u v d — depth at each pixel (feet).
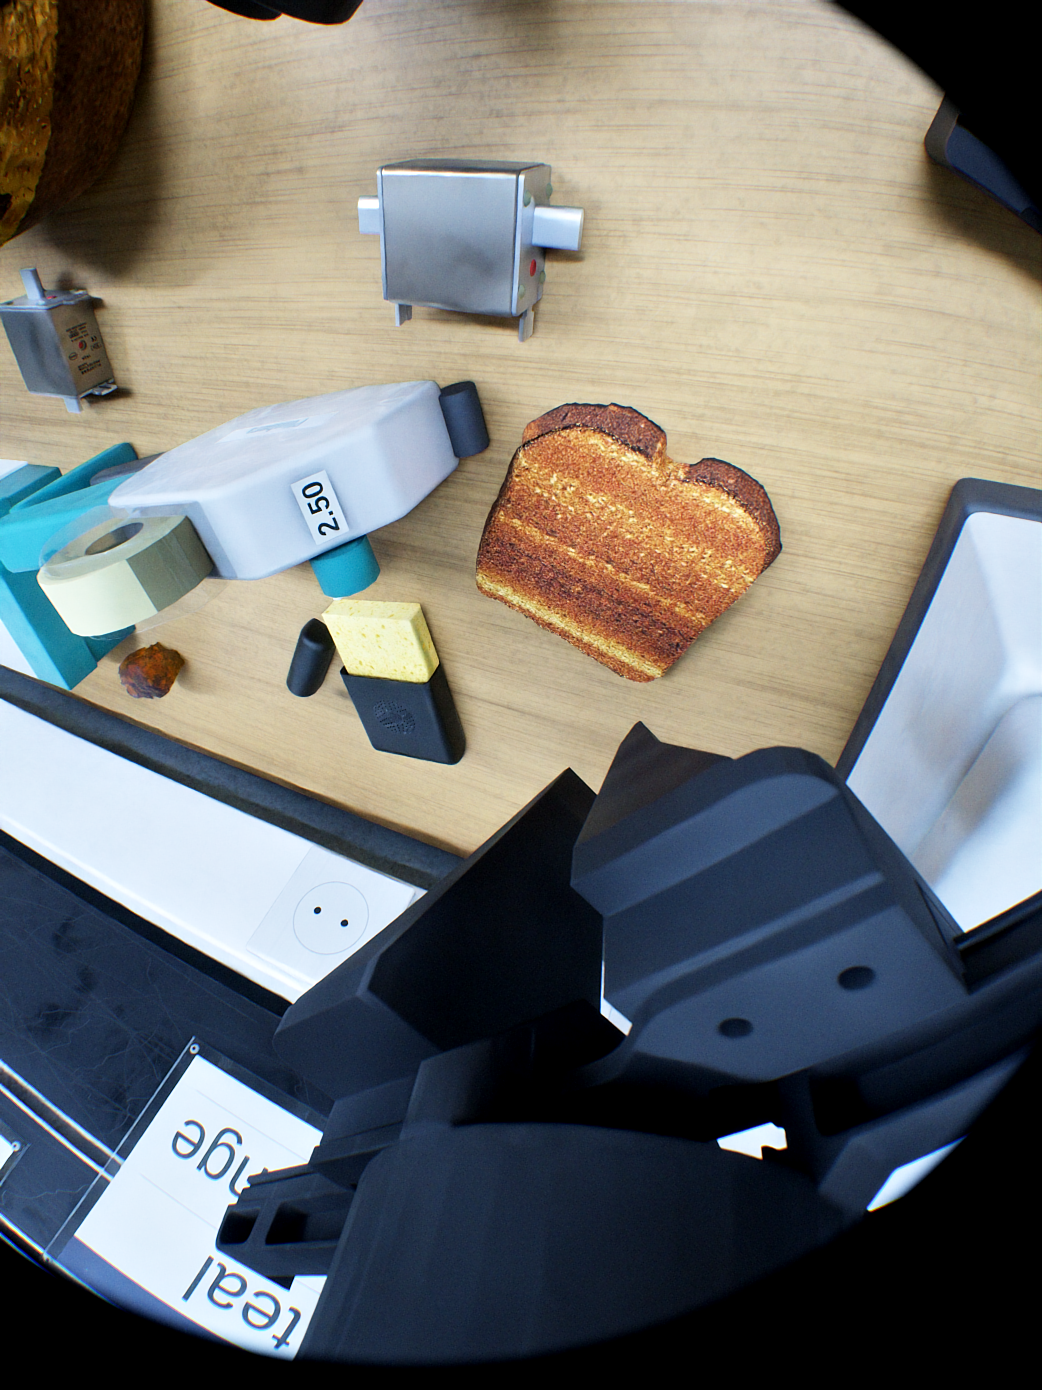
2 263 1.106
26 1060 1.261
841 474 0.721
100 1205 1.042
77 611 0.718
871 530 0.742
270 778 1.915
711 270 0.656
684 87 0.562
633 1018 0.203
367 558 0.803
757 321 0.666
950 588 0.597
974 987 0.167
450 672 1.250
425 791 1.564
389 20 0.628
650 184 0.631
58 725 2.251
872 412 0.665
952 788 0.515
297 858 1.519
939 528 0.664
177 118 0.798
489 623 1.123
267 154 0.783
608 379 0.780
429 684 1.200
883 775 0.689
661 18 0.530
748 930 0.179
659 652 0.945
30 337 1.053
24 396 1.320
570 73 0.596
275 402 1.033
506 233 0.639
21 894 1.579
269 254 0.874
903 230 0.551
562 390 0.815
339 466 0.743
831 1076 0.191
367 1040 0.301
